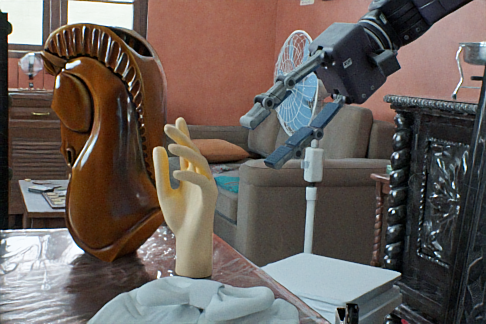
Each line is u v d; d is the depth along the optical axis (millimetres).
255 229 3330
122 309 748
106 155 957
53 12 4846
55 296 828
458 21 3292
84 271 930
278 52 5274
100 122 960
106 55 946
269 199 3330
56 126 4521
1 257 975
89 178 971
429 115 2370
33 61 4577
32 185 3564
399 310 2421
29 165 4503
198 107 5217
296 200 3371
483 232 845
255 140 4848
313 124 1002
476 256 852
